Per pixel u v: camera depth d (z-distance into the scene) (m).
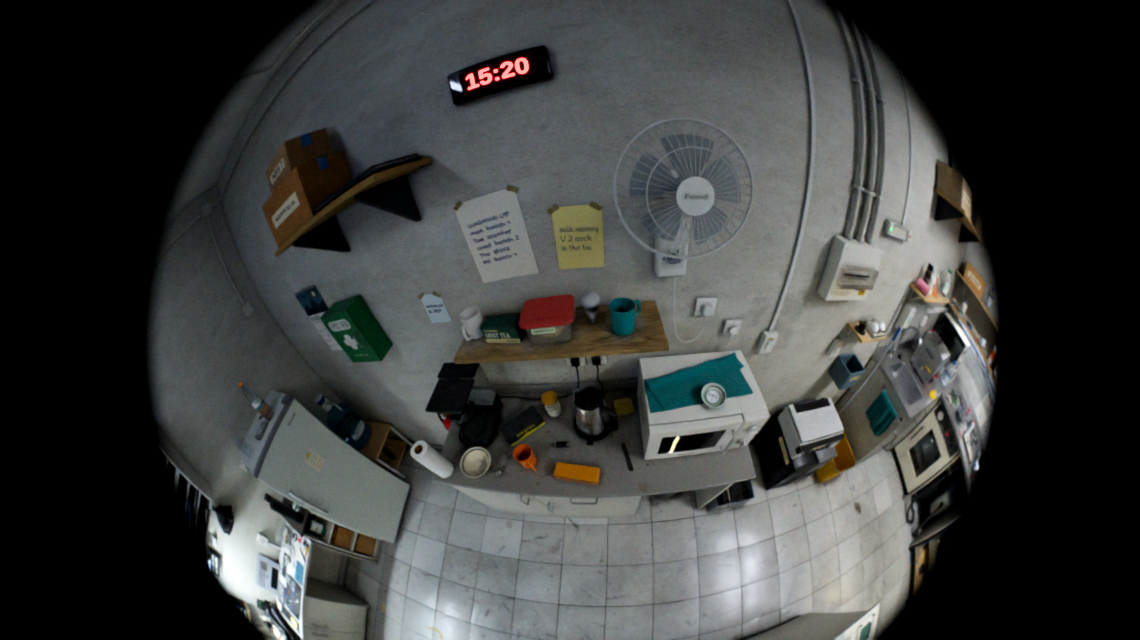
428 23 0.253
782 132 0.432
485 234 0.761
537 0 0.249
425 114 0.482
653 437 0.806
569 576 1.236
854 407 1.157
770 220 0.640
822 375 1.152
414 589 1.106
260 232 0.626
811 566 0.782
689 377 0.909
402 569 1.223
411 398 1.509
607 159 0.594
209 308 0.447
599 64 0.404
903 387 0.798
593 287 0.885
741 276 0.798
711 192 0.446
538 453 1.059
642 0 0.231
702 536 1.277
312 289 0.906
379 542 1.355
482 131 0.540
